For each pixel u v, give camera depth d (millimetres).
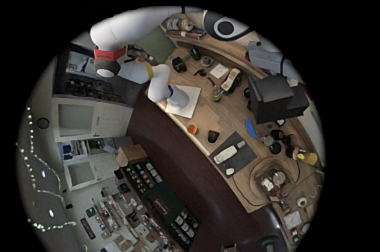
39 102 591
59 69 1348
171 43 595
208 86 604
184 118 788
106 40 102
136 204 1559
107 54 149
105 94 2076
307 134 238
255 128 501
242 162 600
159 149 2163
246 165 586
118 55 178
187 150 1791
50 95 687
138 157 2129
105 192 2767
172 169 2080
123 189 1521
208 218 1819
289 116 187
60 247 506
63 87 1510
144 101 2117
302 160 295
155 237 1368
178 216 1756
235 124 577
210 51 439
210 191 1692
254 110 275
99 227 1934
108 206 2539
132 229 2278
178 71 651
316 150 205
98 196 2513
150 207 1439
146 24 86
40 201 589
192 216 1931
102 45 117
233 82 450
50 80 530
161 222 1425
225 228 1618
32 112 565
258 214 1193
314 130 176
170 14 79
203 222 1911
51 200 985
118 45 132
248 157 568
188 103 716
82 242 1351
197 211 1944
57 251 398
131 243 2168
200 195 1828
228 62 426
